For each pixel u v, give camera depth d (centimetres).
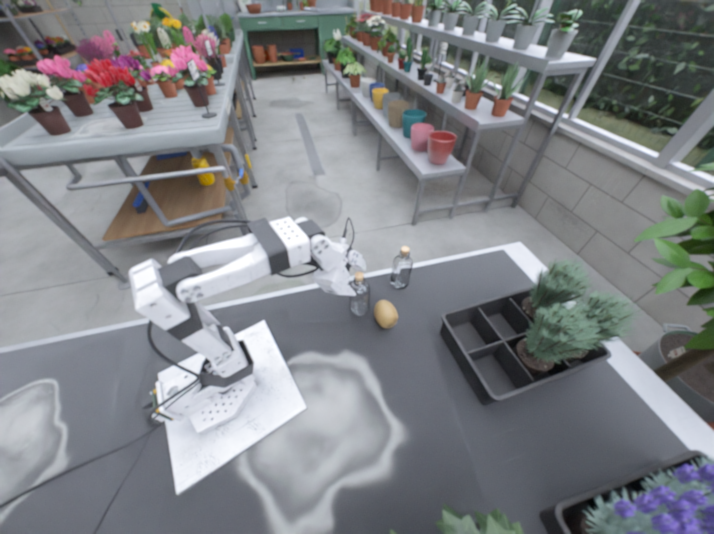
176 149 126.4
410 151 186.0
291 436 38.0
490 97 216.8
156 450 37.0
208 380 34.8
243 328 49.9
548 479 34.4
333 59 345.8
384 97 220.8
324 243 30.3
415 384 42.6
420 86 201.8
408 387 42.3
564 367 40.0
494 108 155.2
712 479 23.5
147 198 138.6
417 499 33.2
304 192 229.2
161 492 34.0
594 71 149.3
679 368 70.8
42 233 195.9
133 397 41.8
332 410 40.2
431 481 34.4
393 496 33.4
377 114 237.6
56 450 37.2
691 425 38.5
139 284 22.7
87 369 45.0
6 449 37.3
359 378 43.4
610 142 148.1
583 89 156.4
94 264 173.5
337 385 42.7
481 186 232.2
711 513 21.7
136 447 37.3
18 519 32.4
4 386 43.2
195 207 172.9
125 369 44.9
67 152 111.9
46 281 164.1
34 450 37.2
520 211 206.8
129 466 35.9
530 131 189.8
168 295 23.4
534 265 60.2
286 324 50.4
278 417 38.9
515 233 189.2
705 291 50.7
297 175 249.3
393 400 41.1
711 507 21.8
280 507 32.9
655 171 127.4
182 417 36.2
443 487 34.0
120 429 38.8
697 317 124.4
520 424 38.6
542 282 41.4
